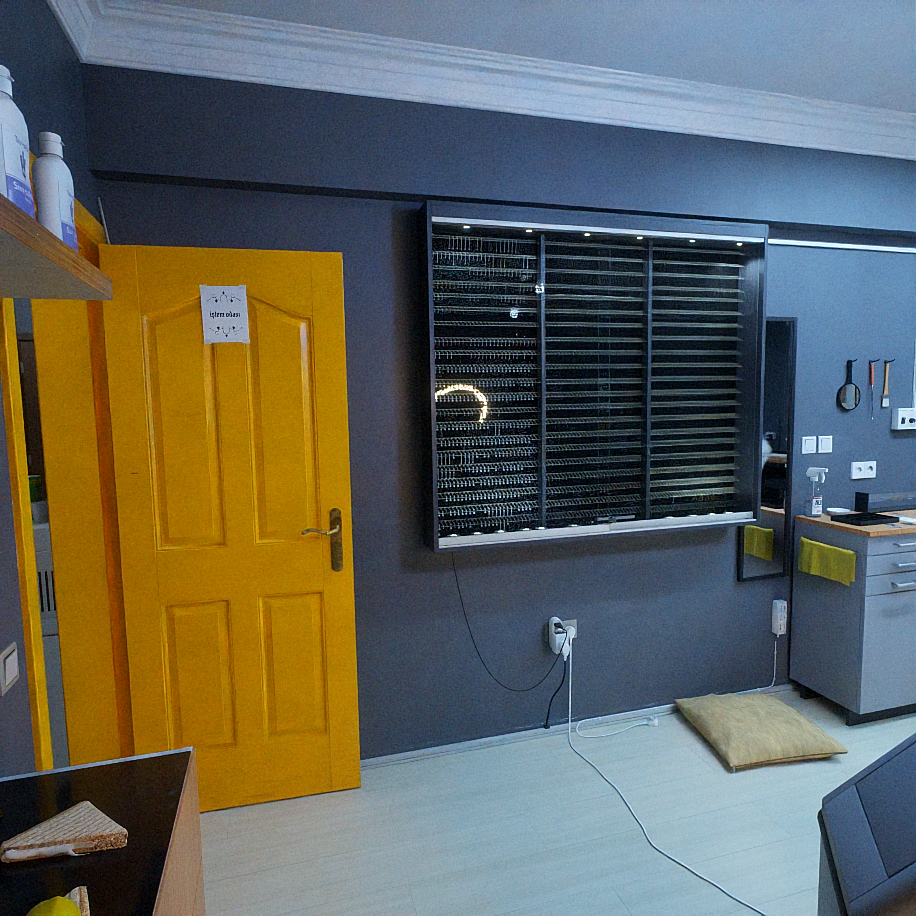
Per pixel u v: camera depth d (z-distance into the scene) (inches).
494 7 76.37
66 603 82.83
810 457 118.83
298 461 87.51
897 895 37.66
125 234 83.24
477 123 91.47
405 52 84.12
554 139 95.01
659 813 86.95
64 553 82.24
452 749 102.53
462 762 100.12
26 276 39.69
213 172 82.18
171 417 83.20
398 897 73.11
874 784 46.51
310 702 90.99
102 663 84.71
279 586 88.39
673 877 75.34
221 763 88.75
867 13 79.03
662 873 76.00
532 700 106.62
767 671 120.46
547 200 95.55
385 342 94.22
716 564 114.89
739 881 74.52
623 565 109.33
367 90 86.19
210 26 77.30
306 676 90.51
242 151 82.94
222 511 85.95
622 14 78.26
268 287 84.46
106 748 85.80
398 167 88.83
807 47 86.52
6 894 26.82
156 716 86.13
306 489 88.12
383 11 76.73
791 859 77.88
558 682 107.73
